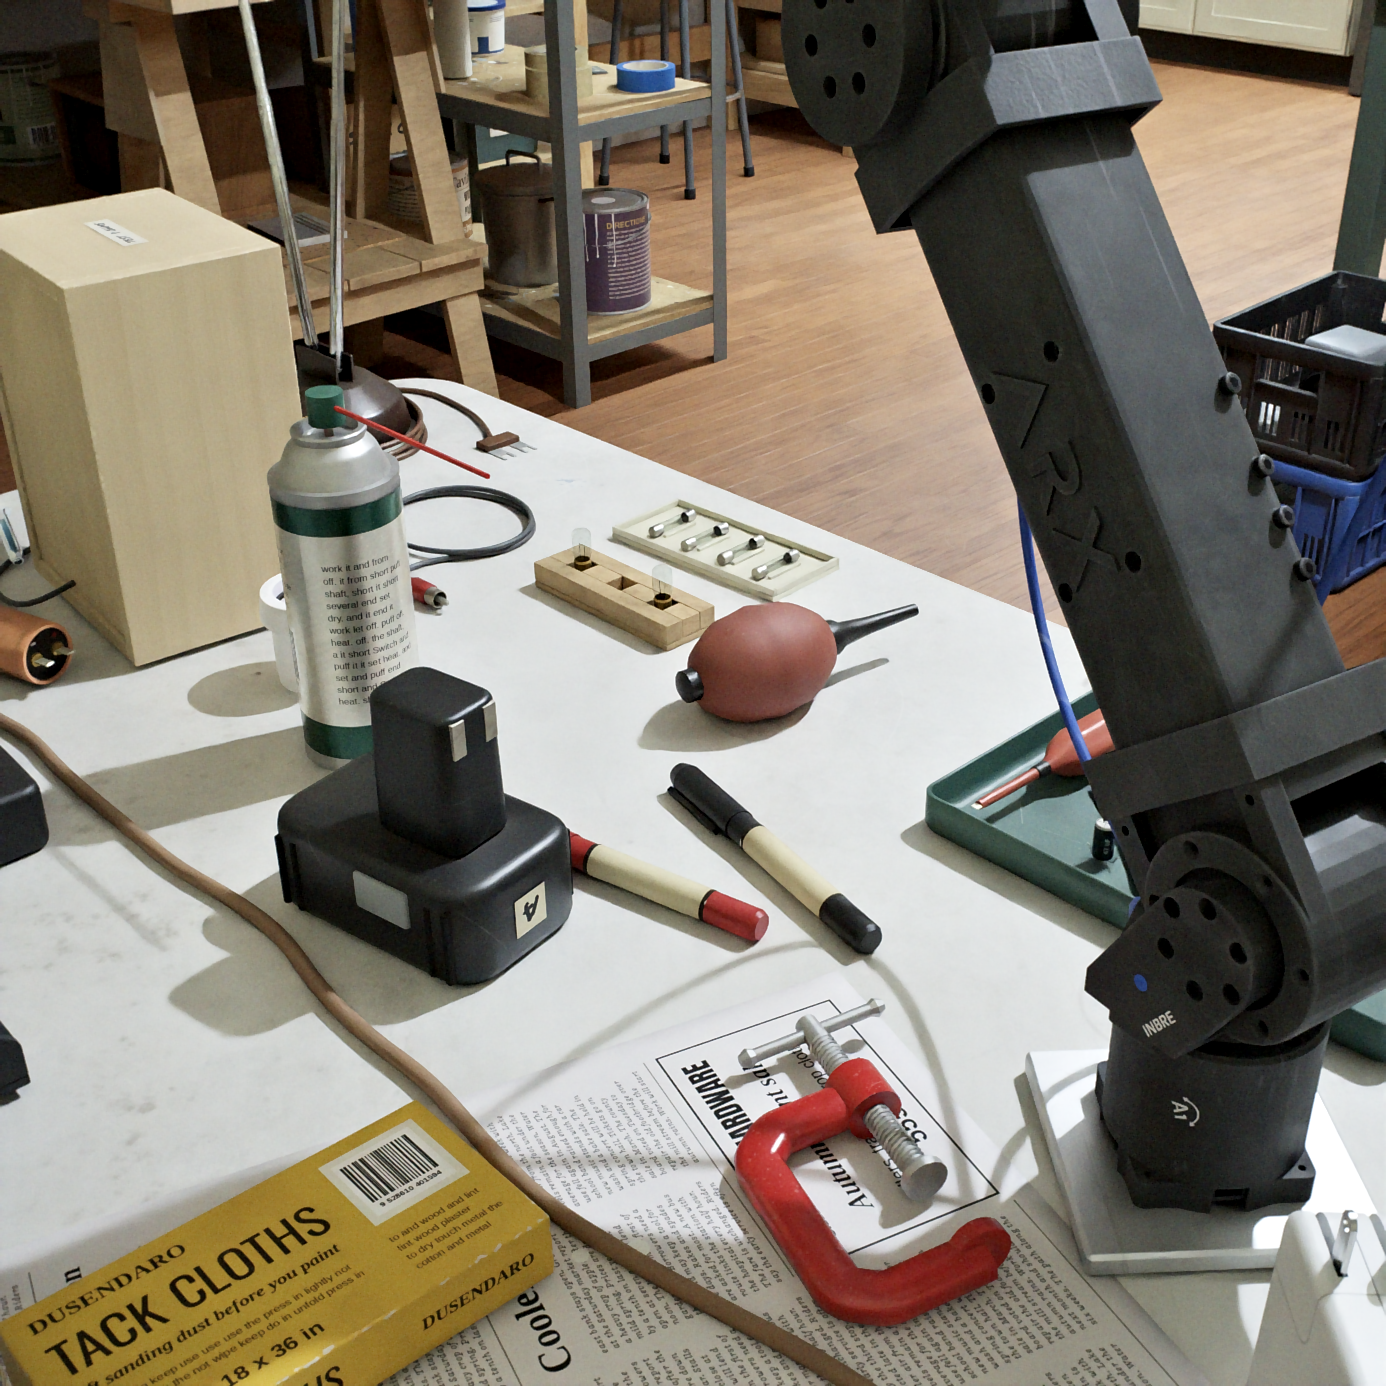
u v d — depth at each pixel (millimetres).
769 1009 627
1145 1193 529
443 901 619
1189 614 466
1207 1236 523
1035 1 485
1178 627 467
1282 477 2510
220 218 844
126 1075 602
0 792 700
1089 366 471
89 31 3855
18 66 3488
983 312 495
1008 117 467
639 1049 609
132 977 647
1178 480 473
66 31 3822
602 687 826
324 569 717
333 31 949
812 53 504
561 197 3022
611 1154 567
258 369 821
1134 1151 535
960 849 710
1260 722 457
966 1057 604
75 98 3260
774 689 775
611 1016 625
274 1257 500
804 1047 609
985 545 2684
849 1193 551
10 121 3533
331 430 714
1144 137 4953
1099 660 495
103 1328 479
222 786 757
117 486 801
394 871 632
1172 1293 516
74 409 799
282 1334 475
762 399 3230
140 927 673
